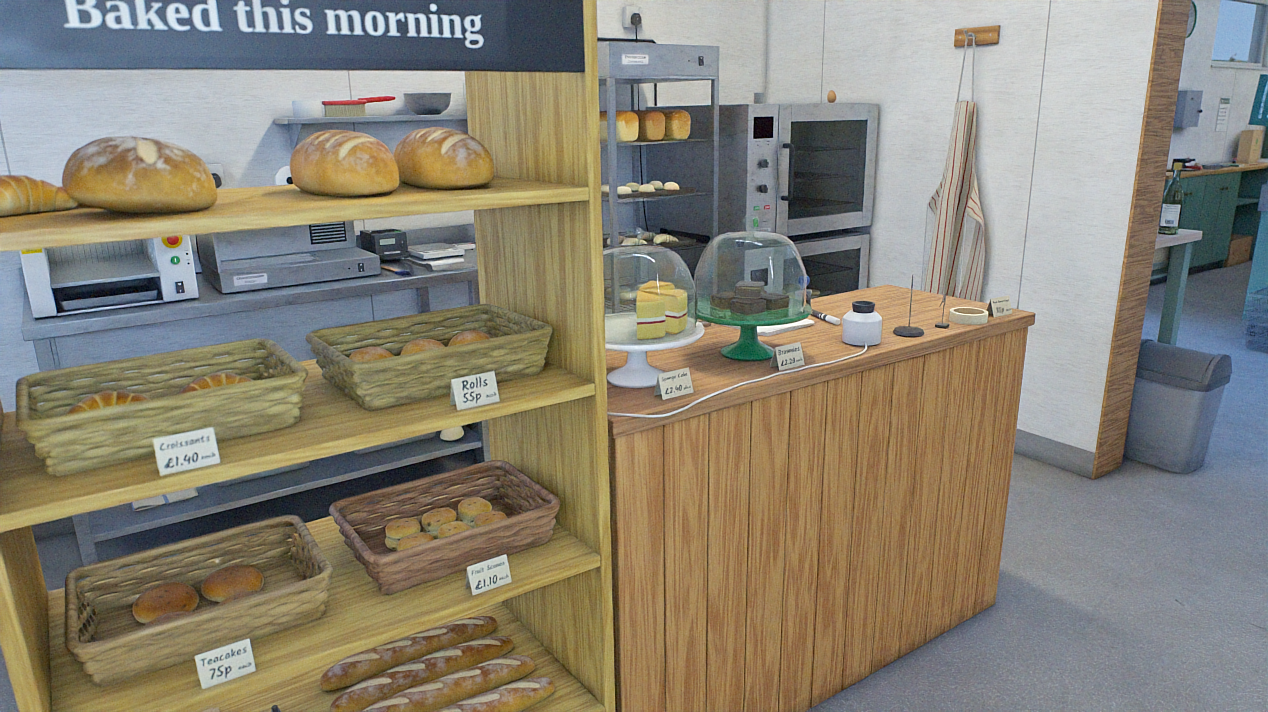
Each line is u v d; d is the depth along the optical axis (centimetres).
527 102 151.0
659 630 172.6
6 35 92.1
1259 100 506.1
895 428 203.3
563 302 152.8
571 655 176.2
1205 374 323.1
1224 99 754.9
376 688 167.8
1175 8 290.0
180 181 109.0
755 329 190.3
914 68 369.9
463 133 141.2
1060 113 320.4
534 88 148.1
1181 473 337.7
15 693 106.9
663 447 162.6
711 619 180.9
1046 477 337.0
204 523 311.2
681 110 350.3
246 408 123.8
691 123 373.5
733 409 170.6
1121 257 311.0
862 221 396.4
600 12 381.7
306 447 121.8
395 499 168.0
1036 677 218.9
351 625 137.3
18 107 270.1
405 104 341.2
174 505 275.1
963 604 240.9
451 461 363.7
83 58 96.5
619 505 159.1
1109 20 299.8
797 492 187.8
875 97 389.7
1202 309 606.0
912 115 375.0
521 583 149.0
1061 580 263.6
